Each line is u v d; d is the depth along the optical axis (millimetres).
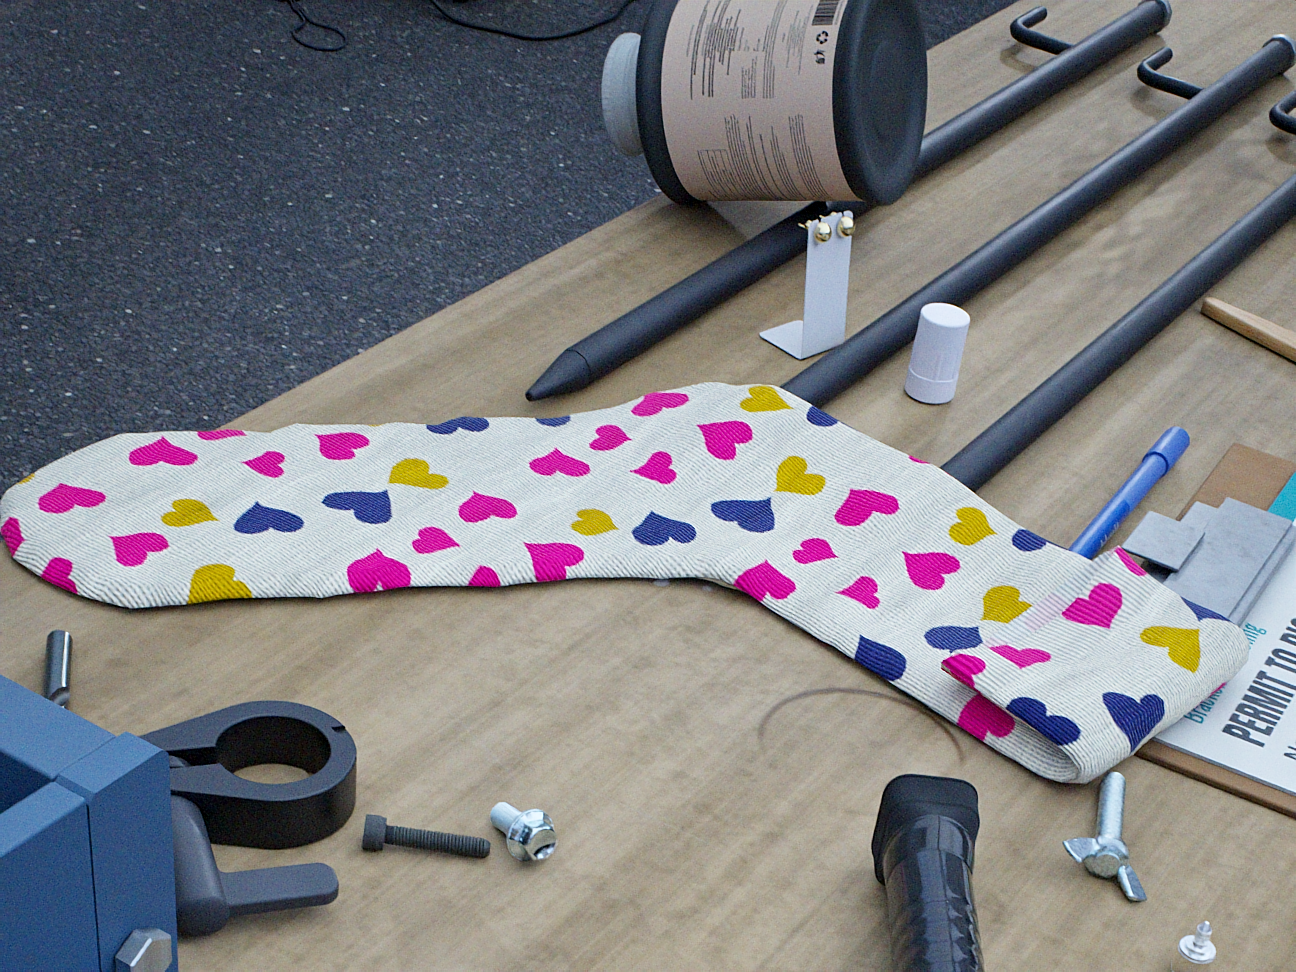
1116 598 724
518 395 829
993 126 1069
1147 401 892
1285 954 639
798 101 893
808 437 793
